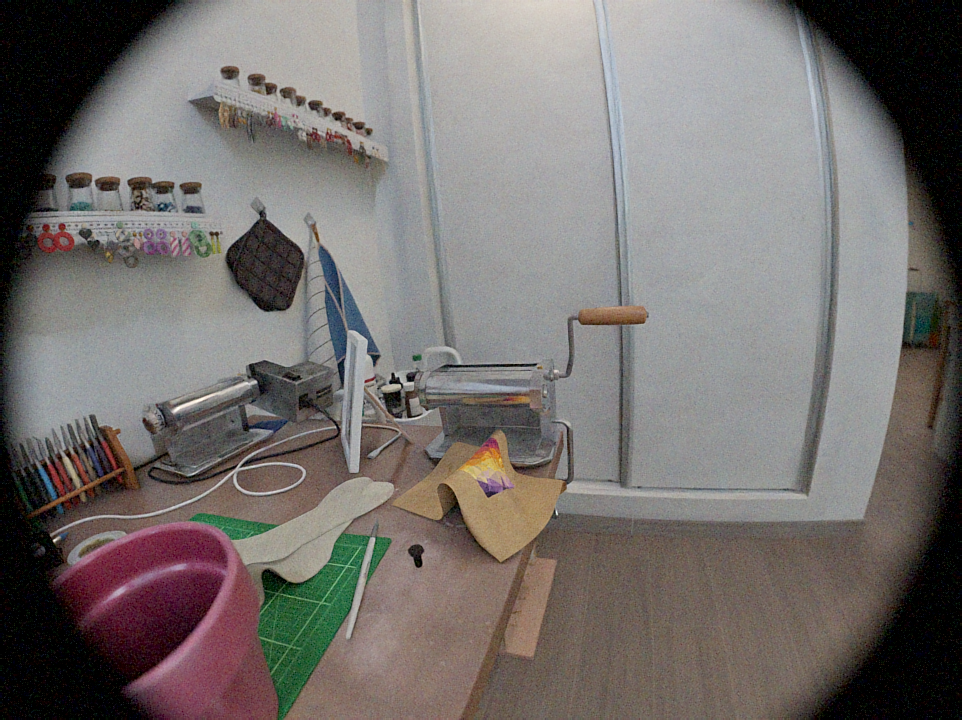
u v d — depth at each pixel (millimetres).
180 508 466
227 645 147
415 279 1386
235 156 806
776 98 888
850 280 930
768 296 1058
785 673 718
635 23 953
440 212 1360
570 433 586
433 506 450
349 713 206
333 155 1150
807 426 1107
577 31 1043
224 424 727
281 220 967
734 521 1248
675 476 1305
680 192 1066
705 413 1216
